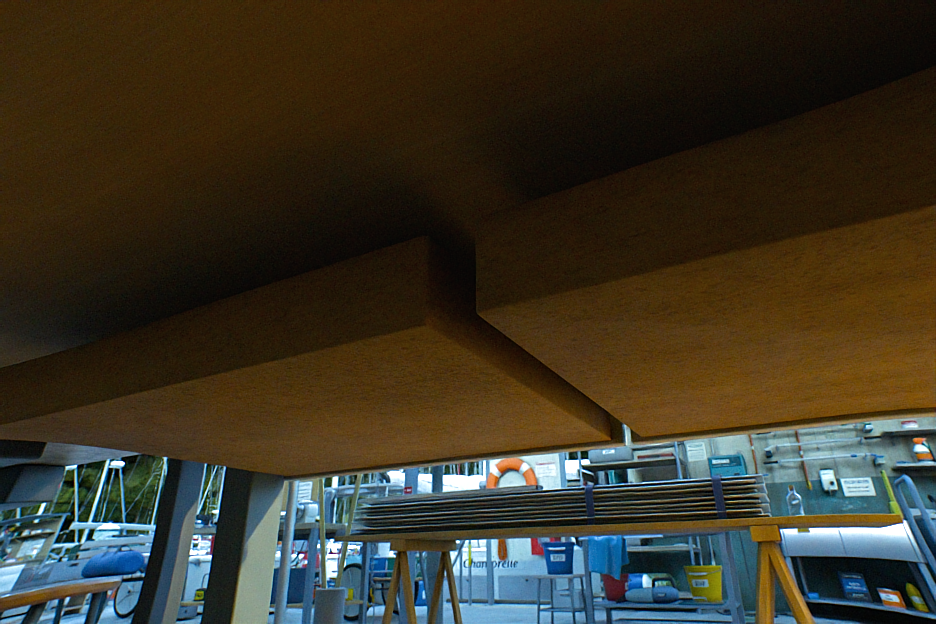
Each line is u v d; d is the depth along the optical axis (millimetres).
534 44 275
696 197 278
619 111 318
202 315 449
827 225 243
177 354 448
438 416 552
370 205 398
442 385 452
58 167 356
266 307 413
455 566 8238
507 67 288
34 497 1287
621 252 287
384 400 492
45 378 538
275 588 4370
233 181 371
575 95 307
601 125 328
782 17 264
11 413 540
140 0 253
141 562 5593
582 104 313
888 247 257
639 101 311
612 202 300
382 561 5348
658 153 352
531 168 363
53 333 607
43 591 1560
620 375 434
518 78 295
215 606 819
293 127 325
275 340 395
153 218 408
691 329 347
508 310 316
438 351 377
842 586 5071
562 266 301
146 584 905
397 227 425
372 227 425
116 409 503
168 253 455
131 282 500
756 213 260
